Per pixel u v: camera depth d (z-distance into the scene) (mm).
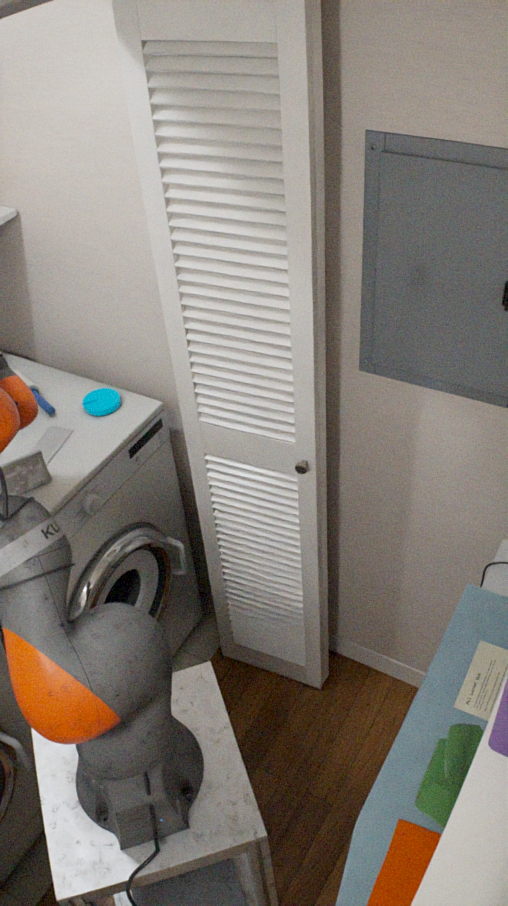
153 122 1383
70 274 2060
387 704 2411
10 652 1116
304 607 2190
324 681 2487
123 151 1707
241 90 1274
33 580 1105
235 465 1909
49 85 1691
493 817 663
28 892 2047
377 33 1269
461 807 673
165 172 1459
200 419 1853
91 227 1909
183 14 1224
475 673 1490
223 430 1843
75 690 1091
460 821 664
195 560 2675
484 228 1384
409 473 1883
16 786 1978
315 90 1256
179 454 2326
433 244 1455
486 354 1547
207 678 1569
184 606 2539
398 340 1635
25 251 2095
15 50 1672
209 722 1496
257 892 1505
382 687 2456
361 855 1251
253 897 1874
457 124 1302
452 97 1277
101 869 1298
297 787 2233
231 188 1404
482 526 1870
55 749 1475
